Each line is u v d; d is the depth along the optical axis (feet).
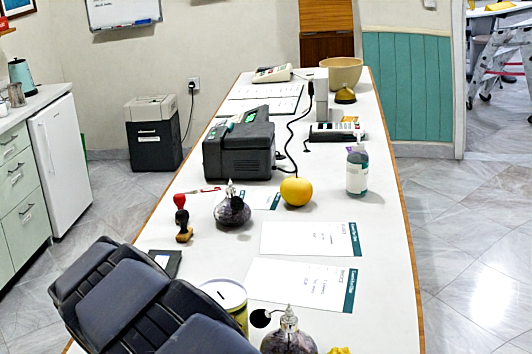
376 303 2.979
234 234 4.007
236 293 2.771
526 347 5.582
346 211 3.996
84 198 11.582
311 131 5.435
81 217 11.630
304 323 2.970
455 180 9.821
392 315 2.849
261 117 5.536
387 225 3.697
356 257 3.434
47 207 10.370
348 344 2.741
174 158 12.840
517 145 10.585
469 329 6.091
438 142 10.771
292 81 7.602
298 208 4.184
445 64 9.853
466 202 8.963
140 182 12.804
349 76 6.471
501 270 6.912
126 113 12.757
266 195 4.485
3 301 9.154
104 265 1.004
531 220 7.872
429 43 9.850
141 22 12.266
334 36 10.571
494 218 8.195
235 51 11.937
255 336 2.956
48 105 10.220
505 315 6.086
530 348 5.565
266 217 4.151
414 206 9.338
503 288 6.554
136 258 0.966
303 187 4.083
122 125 14.061
